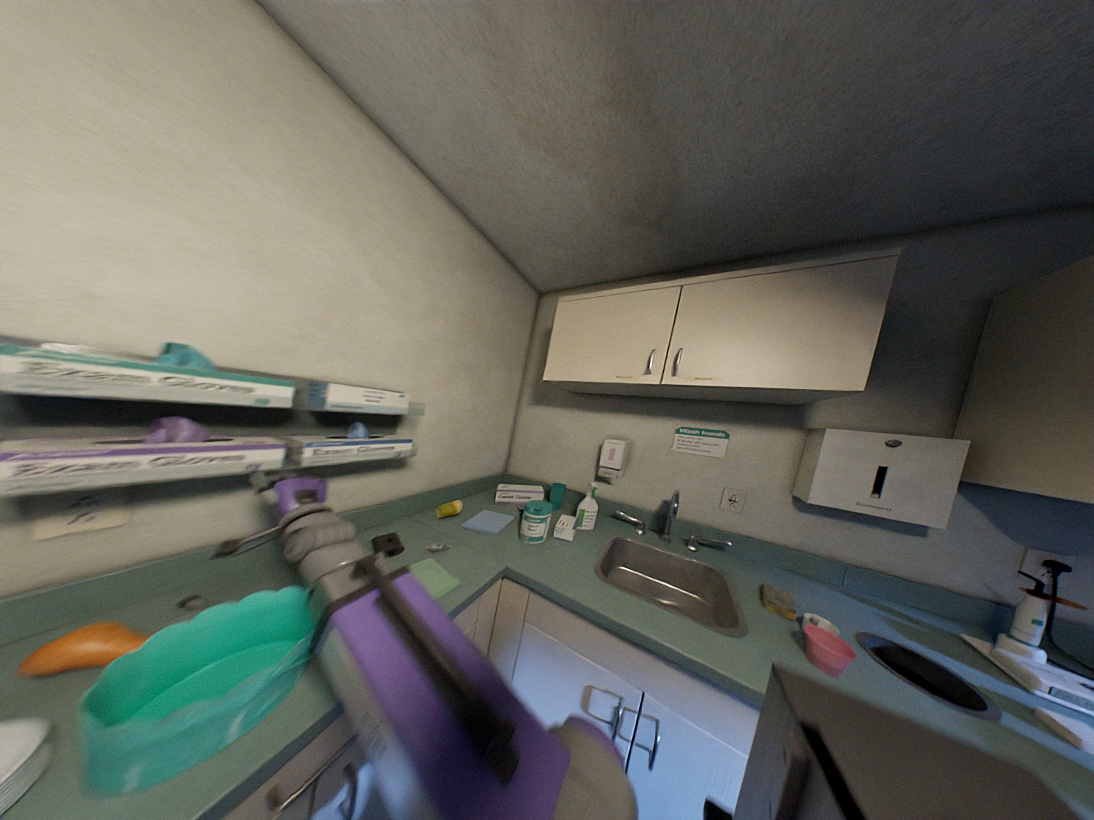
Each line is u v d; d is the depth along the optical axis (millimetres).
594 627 569
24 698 301
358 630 265
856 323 562
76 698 306
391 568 354
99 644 339
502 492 1102
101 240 365
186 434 422
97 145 351
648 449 1057
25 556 362
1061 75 416
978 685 469
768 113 507
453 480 1077
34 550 367
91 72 339
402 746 204
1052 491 488
